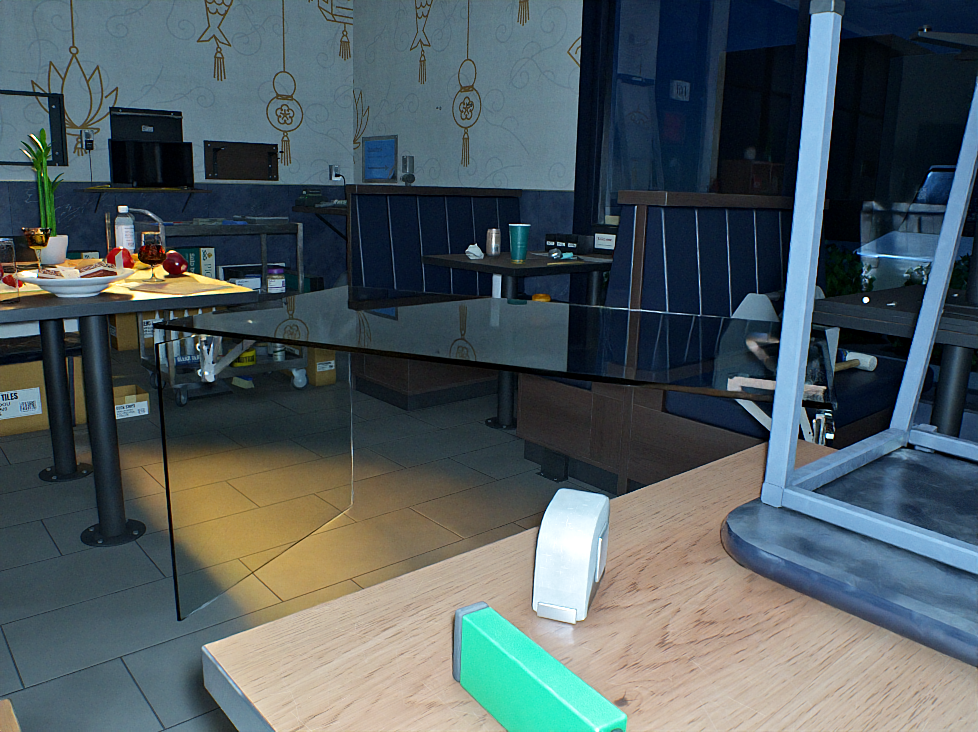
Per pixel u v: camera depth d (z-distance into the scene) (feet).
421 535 7.741
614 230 12.093
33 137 8.742
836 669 1.570
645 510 2.358
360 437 10.722
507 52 14.524
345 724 1.356
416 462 9.808
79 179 15.157
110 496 7.333
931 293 2.784
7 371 10.151
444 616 1.725
